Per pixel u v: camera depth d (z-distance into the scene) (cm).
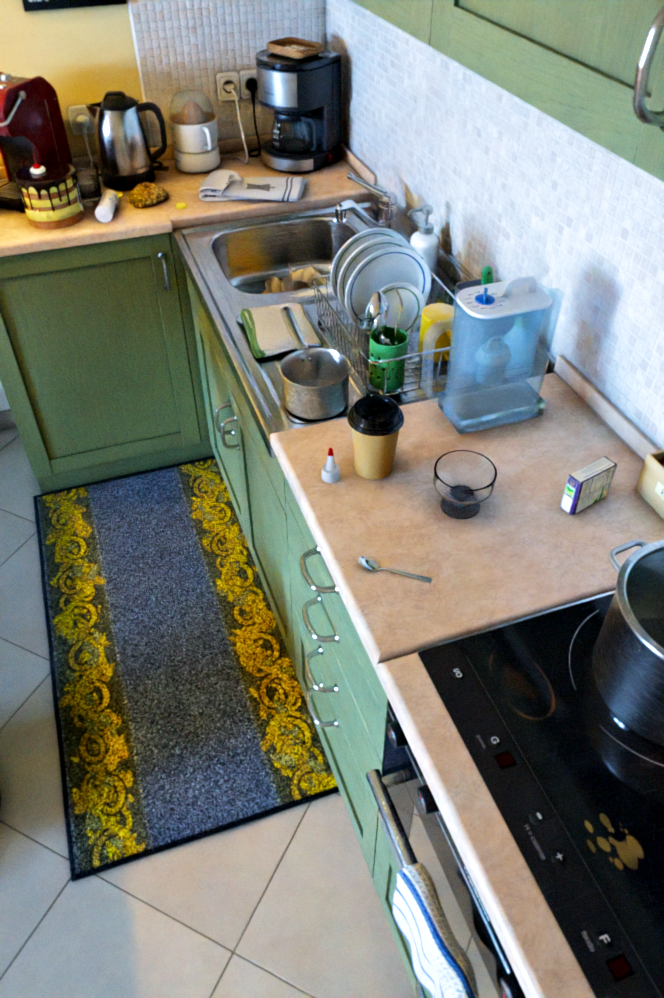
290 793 185.0
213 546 244.8
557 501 129.9
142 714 201.1
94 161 238.6
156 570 237.5
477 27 95.9
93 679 208.9
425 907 97.9
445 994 93.0
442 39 104.6
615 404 143.1
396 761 118.5
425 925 97.1
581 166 136.8
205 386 242.6
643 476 129.1
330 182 231.6
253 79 237.2
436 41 106.3
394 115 205.2
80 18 215.1
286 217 221.7
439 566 119.3
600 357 144.2
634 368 135.6
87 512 256.3
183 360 243.8
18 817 182.0
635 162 75.1
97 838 177.3
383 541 123.2
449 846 101.7
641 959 79.3
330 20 232.3
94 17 216.1
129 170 223.1
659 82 69.9
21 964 159.5
